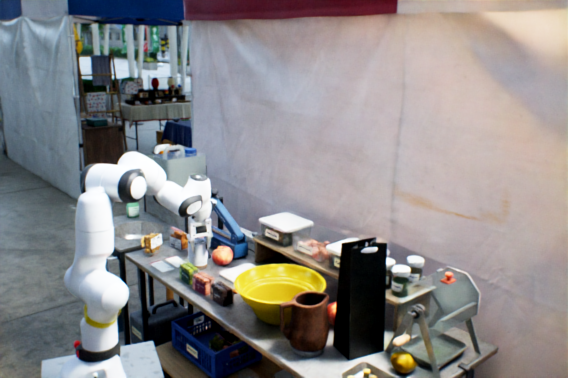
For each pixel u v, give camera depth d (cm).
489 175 181.4
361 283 163.8
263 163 271.7
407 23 195.1
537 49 164.3
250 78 267.7
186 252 250.2
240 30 272.2
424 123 197.2
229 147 296.0
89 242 161.1
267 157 267.7
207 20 279.4
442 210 196.3
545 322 173.8
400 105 204.5
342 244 164.6
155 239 244.5
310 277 199.9
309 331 165.5
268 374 240.0
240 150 286.8
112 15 566.6
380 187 216.1
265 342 176.9
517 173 173.5
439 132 192.9
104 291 160.0
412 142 202.3
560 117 158.5
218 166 307.3
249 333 182.1
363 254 162.1
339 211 234.2
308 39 233.6
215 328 273.9
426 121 196.4
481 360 169.9
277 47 253.7
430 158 197.3
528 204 172.4
